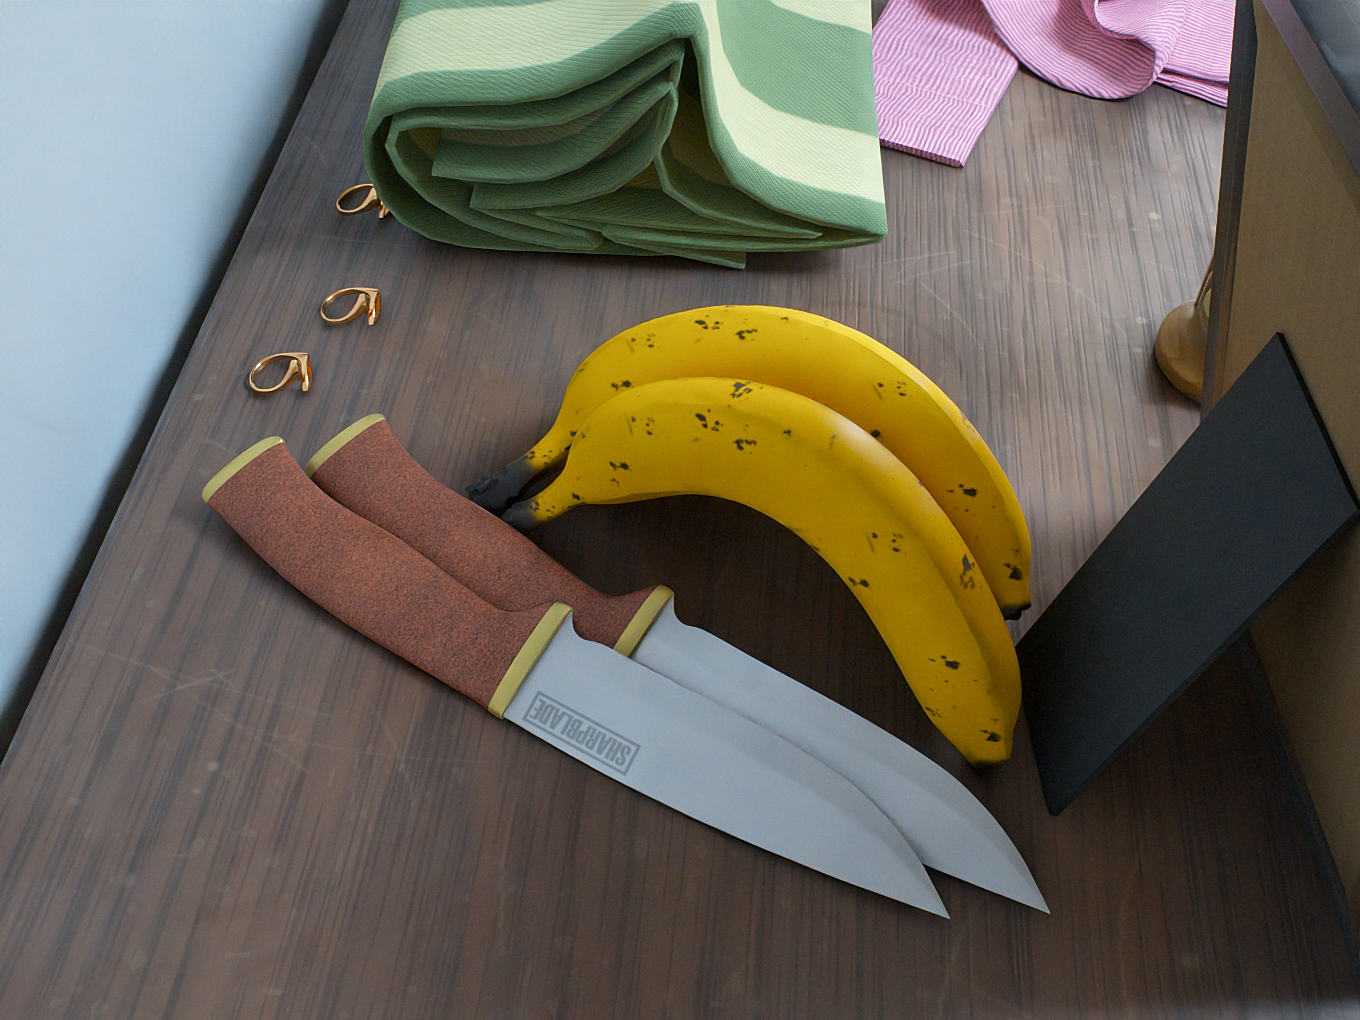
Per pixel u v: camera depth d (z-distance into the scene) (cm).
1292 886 40.1
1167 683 37.1
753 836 40.3
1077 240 58.0
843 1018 37.5
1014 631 45.5
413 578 44.4
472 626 43.5
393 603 44.3
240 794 41.2
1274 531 34.1
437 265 56.2
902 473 40.7
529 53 52.8
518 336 53.7
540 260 56.5
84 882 39.4
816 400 43.5
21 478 45.2
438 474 49.2
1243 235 37.2
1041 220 58.8
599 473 43.6
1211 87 64.5
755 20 60.8
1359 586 32.8
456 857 40.1
